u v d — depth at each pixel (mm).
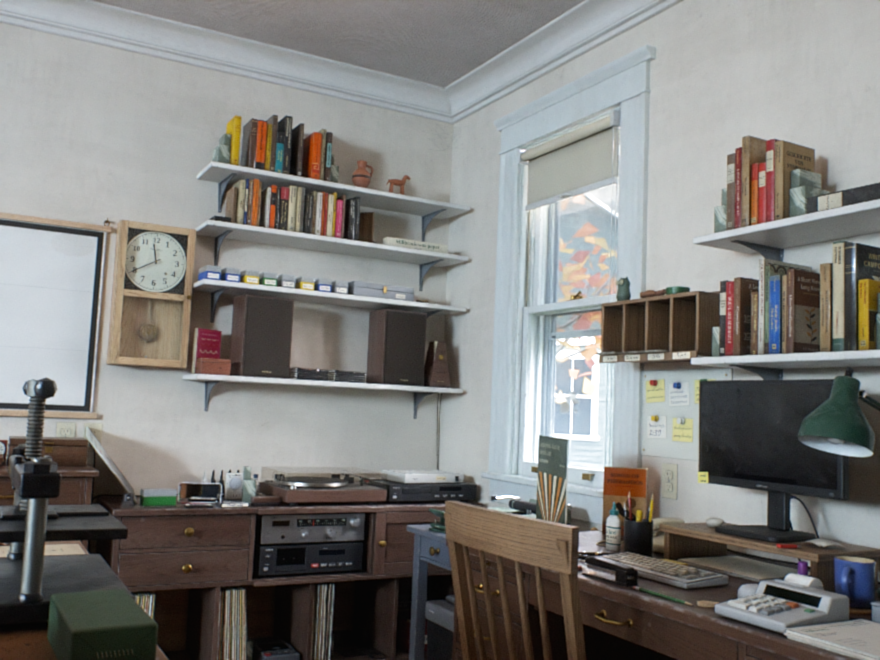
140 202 3568
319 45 3740
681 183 2881
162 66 3643
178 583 3123
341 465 3935
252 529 3266
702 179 2798
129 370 3509
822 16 2438
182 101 3676
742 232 2326
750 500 2525
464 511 1969
